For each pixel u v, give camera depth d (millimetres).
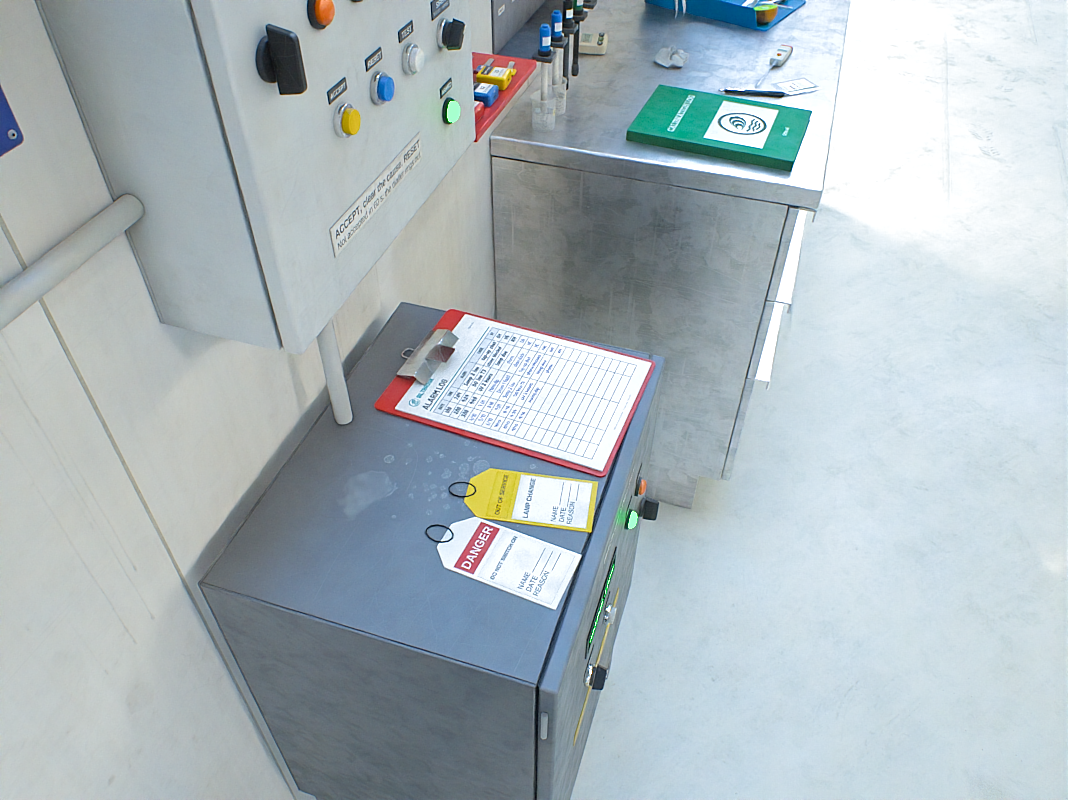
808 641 1797
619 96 1651
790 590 1889
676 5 1938
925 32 4321
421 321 1200
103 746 839
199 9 543
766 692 1713
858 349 2495
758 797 1563
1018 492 2102
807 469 2151
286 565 898
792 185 1412
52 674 745
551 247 1651
